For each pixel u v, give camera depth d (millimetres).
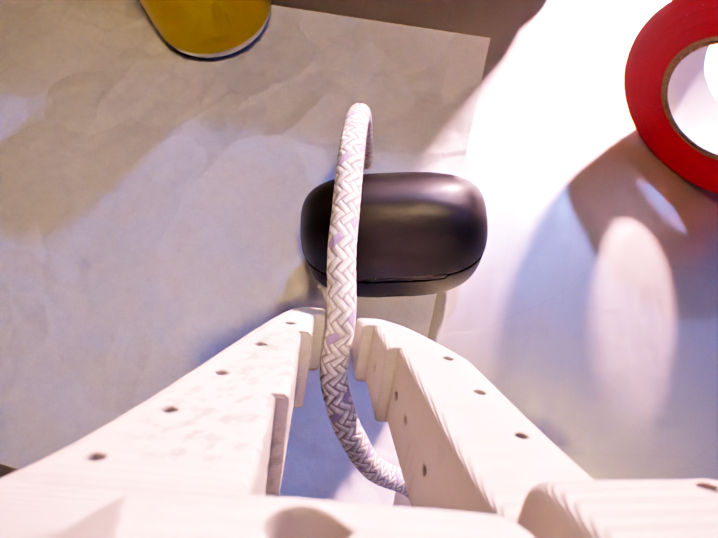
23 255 191
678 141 178
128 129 208
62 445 166
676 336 168
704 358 165
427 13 221
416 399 69
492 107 203
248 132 205
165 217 193
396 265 142
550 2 220
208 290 182
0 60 225
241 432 51
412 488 67
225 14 194
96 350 177
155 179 199
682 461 155
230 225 191
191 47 207
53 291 185
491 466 52
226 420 52
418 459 66
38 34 229
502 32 216
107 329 179
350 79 211
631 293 174
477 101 204
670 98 171
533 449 56
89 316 181
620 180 189
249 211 192
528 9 219
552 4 219
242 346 70
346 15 223
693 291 173
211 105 210
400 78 210
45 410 171
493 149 196
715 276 174
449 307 175
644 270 176
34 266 189
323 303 178
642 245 179
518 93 204
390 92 208
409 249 138
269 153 201
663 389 162
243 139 204
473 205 137
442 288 157
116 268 187
